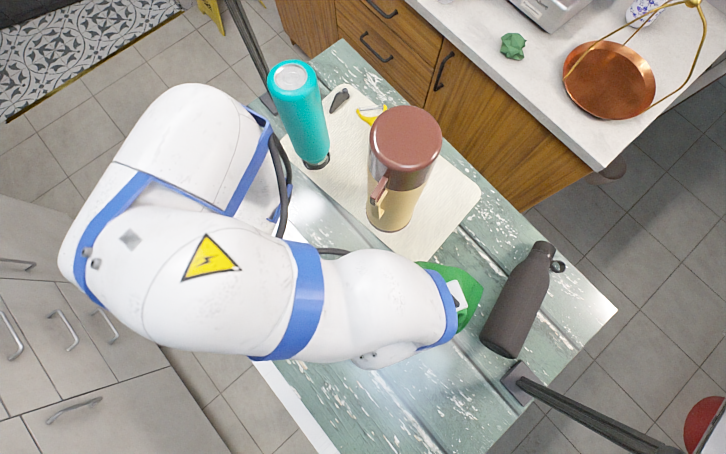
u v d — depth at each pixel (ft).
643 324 4.890
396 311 0.797
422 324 0.873
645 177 5.466
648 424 4.564
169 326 0.511
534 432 4.526
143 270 0.519
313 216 2.358
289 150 2.467
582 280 2.265
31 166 5.408
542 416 4.575
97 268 0.567
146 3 6.236
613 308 2.221
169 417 3.700
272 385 2.093
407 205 1.732
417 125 1.307
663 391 4.669
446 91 3.252
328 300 0.748
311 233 2.327
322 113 1.776
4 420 2.389
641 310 4.939
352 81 2.635
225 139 0.775
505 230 2.346
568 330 2.184
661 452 1.054
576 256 5.130
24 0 5.835
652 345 4.819
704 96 5.858
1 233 3.567
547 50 2.541
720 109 5.796
